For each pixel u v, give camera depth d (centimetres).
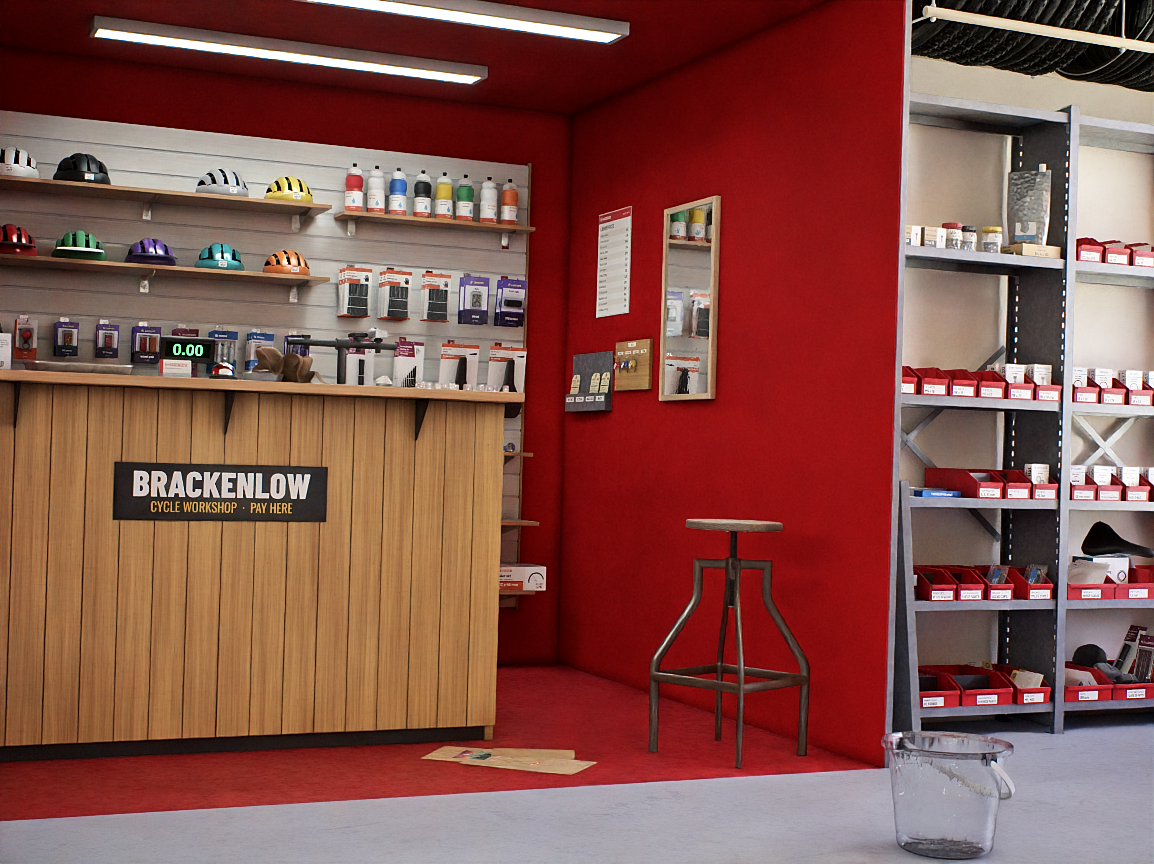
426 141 708.6
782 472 561.2
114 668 481.7
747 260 587.6
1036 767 511.0
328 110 691.0
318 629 506.3
